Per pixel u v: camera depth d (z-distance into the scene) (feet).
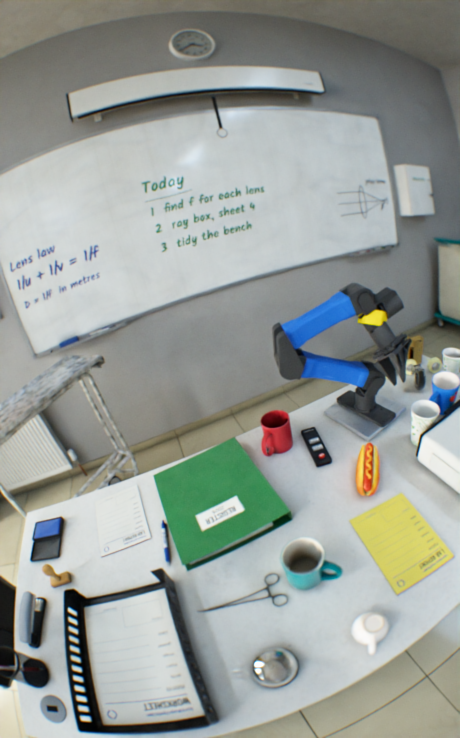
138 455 6.835
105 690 0.919
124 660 1.146
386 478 2.132
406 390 3.019
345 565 1.604
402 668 1.927
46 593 1.606
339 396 3.104
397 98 5.629
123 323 5.499
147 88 3.591
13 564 4.093
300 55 4.434
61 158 3.966
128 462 6.663
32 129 3.457
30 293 4.737
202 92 4.024
